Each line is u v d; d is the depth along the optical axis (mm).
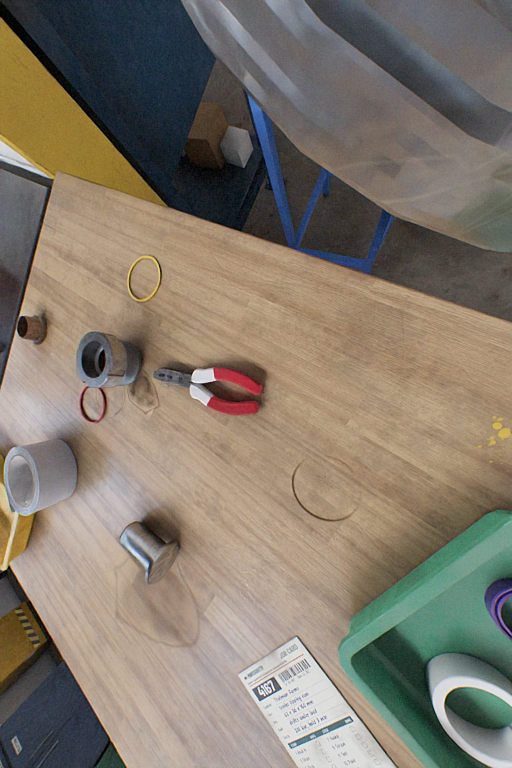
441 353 153
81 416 310
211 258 223
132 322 268
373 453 170
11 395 386
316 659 189
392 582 166
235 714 221
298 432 192
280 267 196
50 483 284
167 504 252
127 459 276
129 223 267
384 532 168
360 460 174
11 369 385
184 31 538
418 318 157
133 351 251
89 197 296
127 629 281
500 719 141
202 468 232
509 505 141
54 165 418
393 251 887
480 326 145
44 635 1830
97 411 297
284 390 196
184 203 713
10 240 497
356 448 174
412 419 160
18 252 484
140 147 545
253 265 206
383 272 902
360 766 176
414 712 150
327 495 184
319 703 188
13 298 496
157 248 251
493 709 142
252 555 211
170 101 585
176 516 247
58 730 1434
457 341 149
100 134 447
